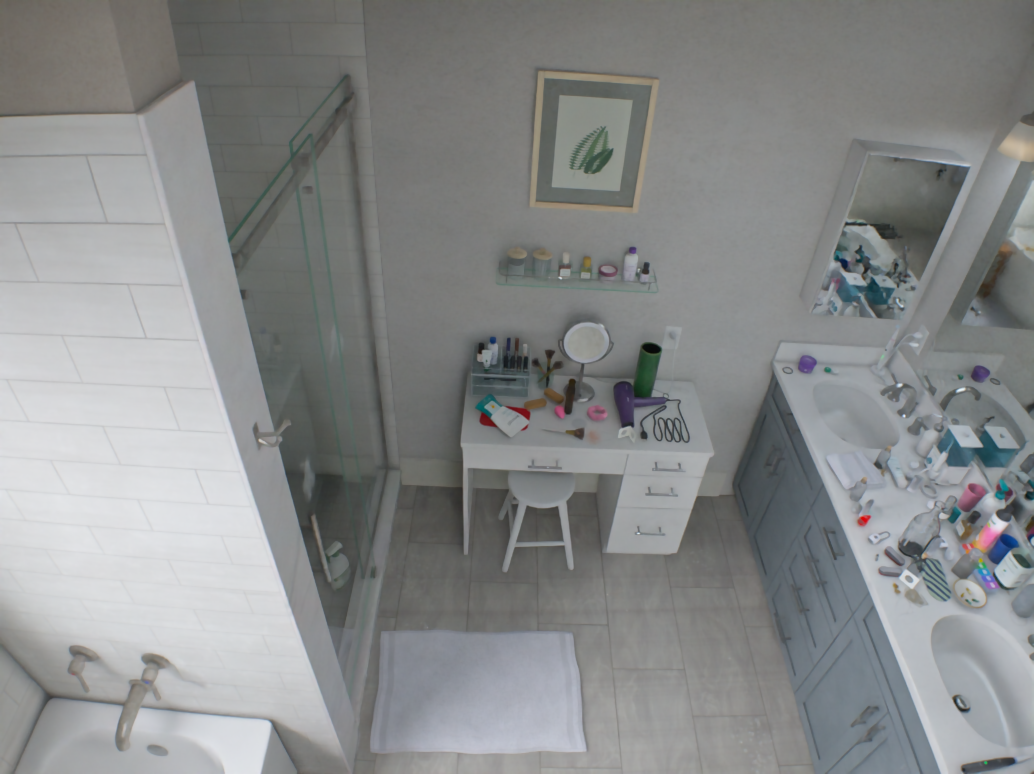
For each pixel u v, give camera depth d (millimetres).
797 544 2580
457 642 2725
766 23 2009
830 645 2258
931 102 2149
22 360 1060
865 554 2071
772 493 2856
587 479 3358
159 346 1042
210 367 1066
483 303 2702
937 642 1979
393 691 2544
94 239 916
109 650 1710
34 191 865
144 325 1015
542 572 3028
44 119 800
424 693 2548
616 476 2851
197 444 1186
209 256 1028
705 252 2546
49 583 1503
